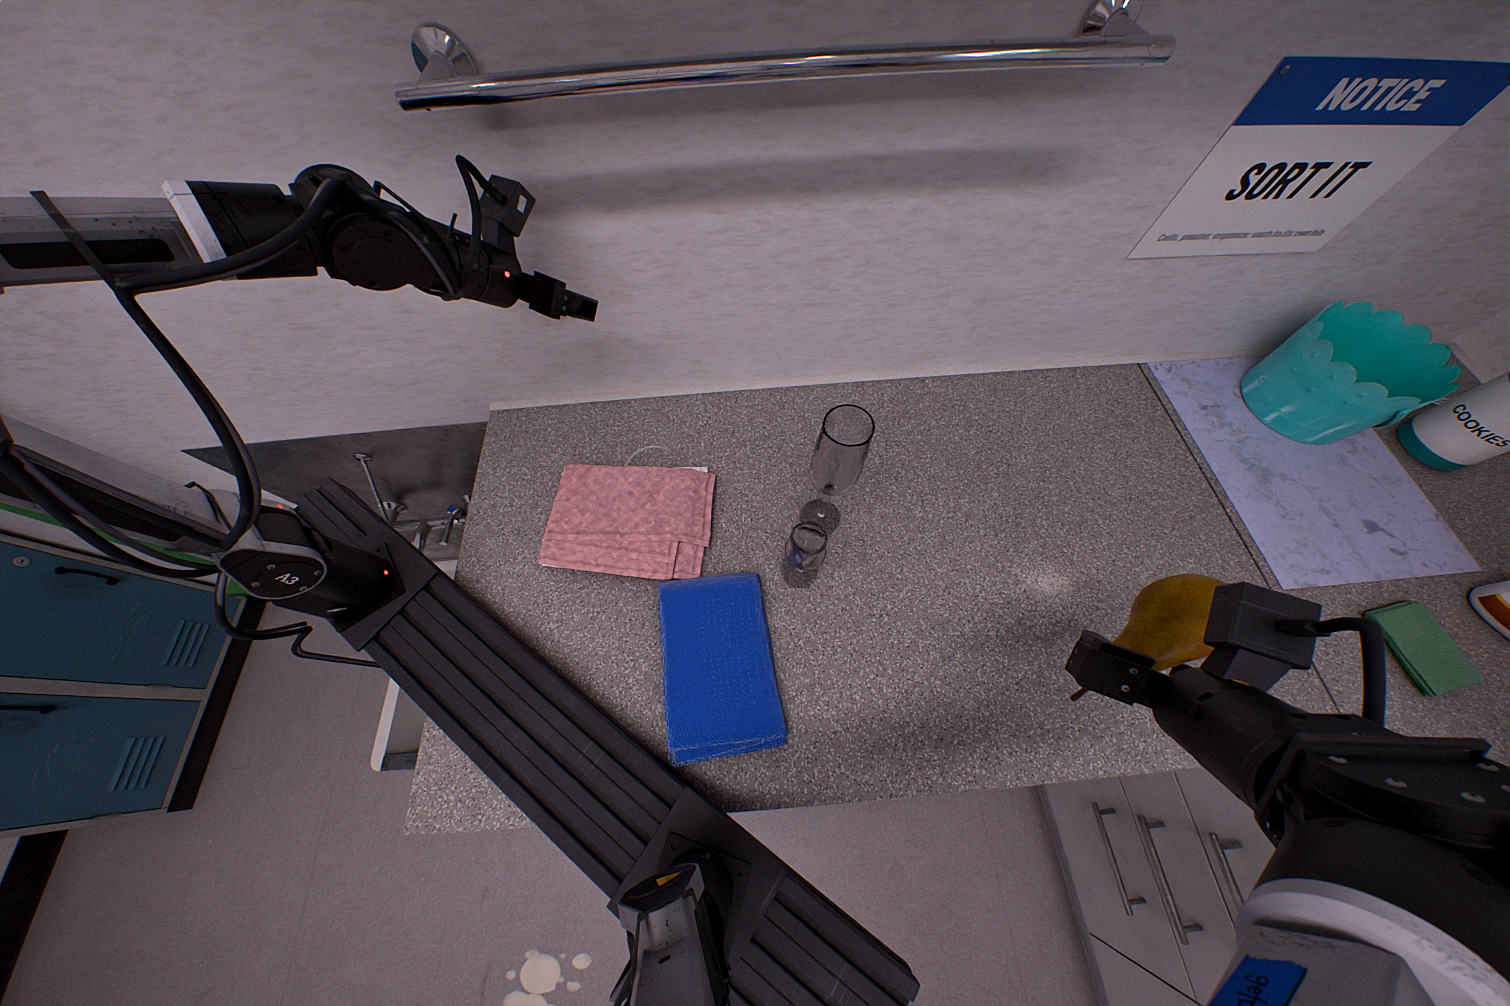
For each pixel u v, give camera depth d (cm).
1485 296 63.7
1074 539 59.1
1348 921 11.4
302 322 54.5
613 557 57.9
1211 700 24.2
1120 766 47.7
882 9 33.3
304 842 122.5
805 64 31.0
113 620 111.2
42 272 22.1
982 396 69.8
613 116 38.4
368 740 133.7
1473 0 33.1
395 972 109.9
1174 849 75.8
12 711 92.5
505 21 32.3
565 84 30.9
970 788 47.3
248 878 118.9
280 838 122.9
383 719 113.0
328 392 66.0
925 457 65.2
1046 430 66.8
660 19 33.0
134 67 31.8
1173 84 38.6
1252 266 57.2
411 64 33.9
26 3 27.8
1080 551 58.4
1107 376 71.0
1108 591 56.0
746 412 69.6
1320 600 54.7
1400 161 45.0
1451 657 49.5
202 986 108.8
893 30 34.5
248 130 36.5
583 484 61.1
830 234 50.0
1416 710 48.9
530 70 30.6
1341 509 59.9
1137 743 48.6
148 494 32.0
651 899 28.0
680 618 53.6
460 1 31.0
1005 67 31.9
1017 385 70.6
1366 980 10.2
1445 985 10.0
